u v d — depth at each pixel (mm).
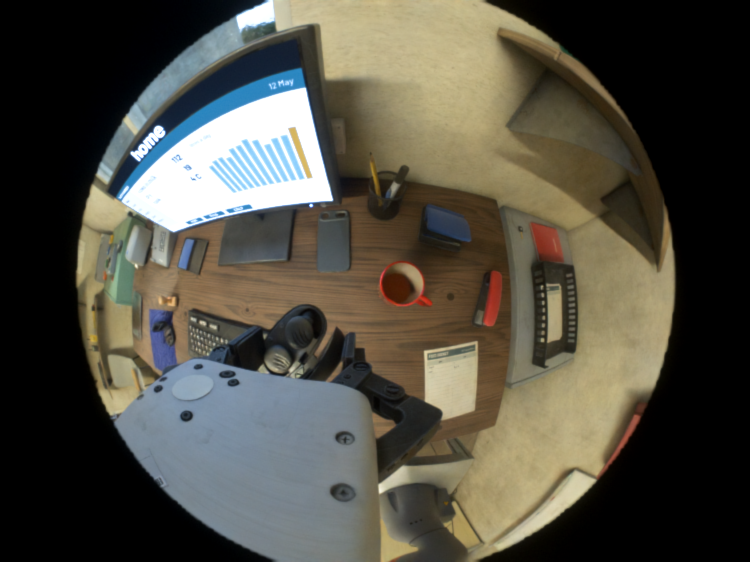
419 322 411
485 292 424
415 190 469
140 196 109
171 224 250
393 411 70
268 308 394
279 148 174
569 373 447
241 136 134
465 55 98
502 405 871
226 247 397
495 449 733
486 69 112
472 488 680
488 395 385
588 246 420
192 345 335
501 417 833
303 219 436
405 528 145
